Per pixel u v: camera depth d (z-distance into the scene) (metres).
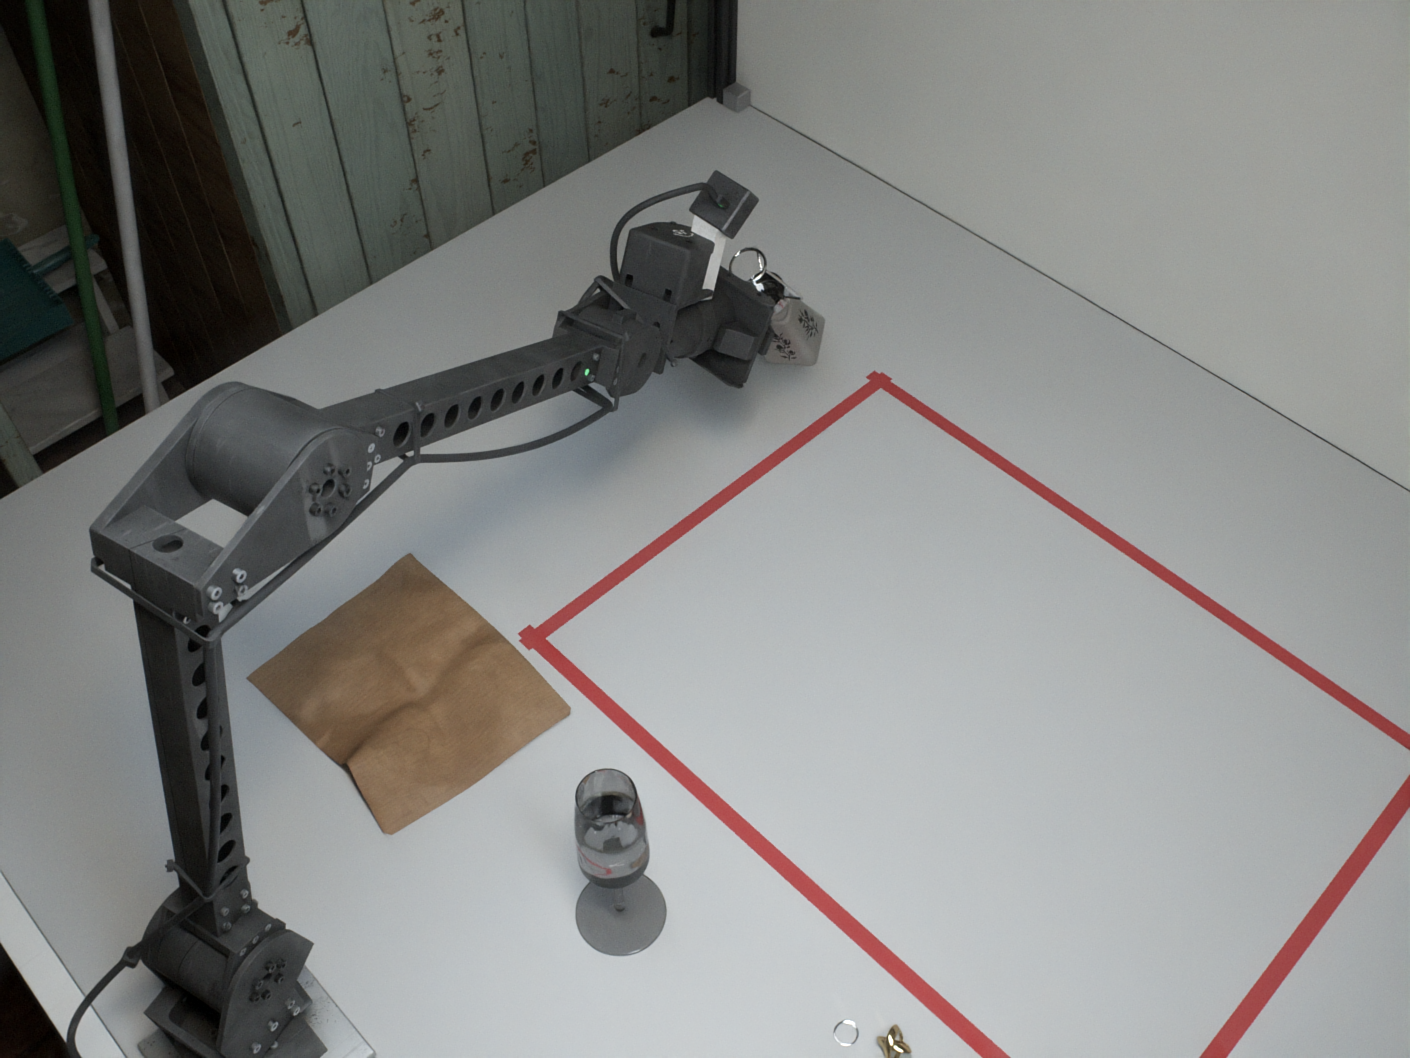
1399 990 1.061
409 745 1.184
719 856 1.139
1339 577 1.328
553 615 1.299
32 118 2.293
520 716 1.212
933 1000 1.059
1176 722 1.222
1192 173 1.381
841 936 1.094
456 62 1.832
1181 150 1.375
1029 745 1.208
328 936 1.092
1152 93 1.361
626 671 1.258
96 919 1.099
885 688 1.247
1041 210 1.566
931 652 1.272
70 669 1.257
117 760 1.195
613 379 1.047
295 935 0.921
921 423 1.462
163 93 1.734
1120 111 1.403
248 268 1.889
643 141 1.793
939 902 1.112
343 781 1.184
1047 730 1.218
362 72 1.726
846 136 1.741
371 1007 1.055
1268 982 1.066
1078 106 1.440
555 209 1.699
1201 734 1.214
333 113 1.731
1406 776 1.185
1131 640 1.280
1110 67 1.381
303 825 1.156
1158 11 1.301
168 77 1.684
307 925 1.098
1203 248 1.425
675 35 2.121
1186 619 1.296
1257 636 1.283
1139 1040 1.038
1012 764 1.195
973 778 1.187
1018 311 1.578
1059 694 1.242
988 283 1.610
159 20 1.592
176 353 2.544
